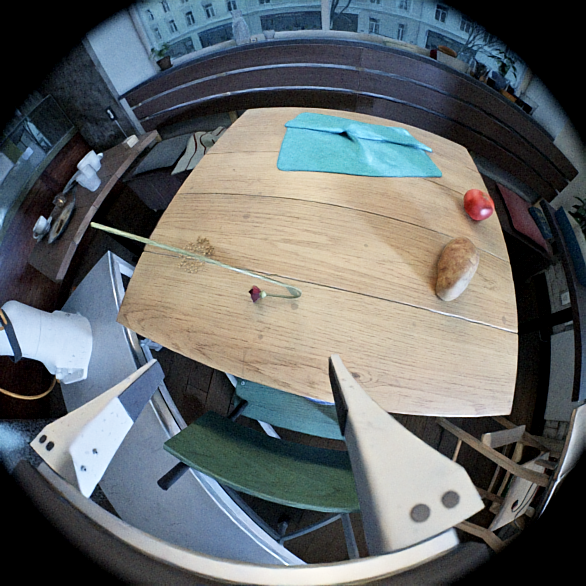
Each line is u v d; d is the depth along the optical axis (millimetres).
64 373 285
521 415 619
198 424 298
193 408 902
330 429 441
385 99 600
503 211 630
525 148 371
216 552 165
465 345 209
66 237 392
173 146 900
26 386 684
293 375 225
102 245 1375
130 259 1256
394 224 275
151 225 1336
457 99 436
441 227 268
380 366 218
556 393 423
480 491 436
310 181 316
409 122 662
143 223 1362
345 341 231
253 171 339
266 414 468
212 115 907
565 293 531
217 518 201
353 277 255
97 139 942
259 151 362
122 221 1427
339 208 292
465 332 215
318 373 223
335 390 70
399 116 654
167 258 295
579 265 172
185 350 245
